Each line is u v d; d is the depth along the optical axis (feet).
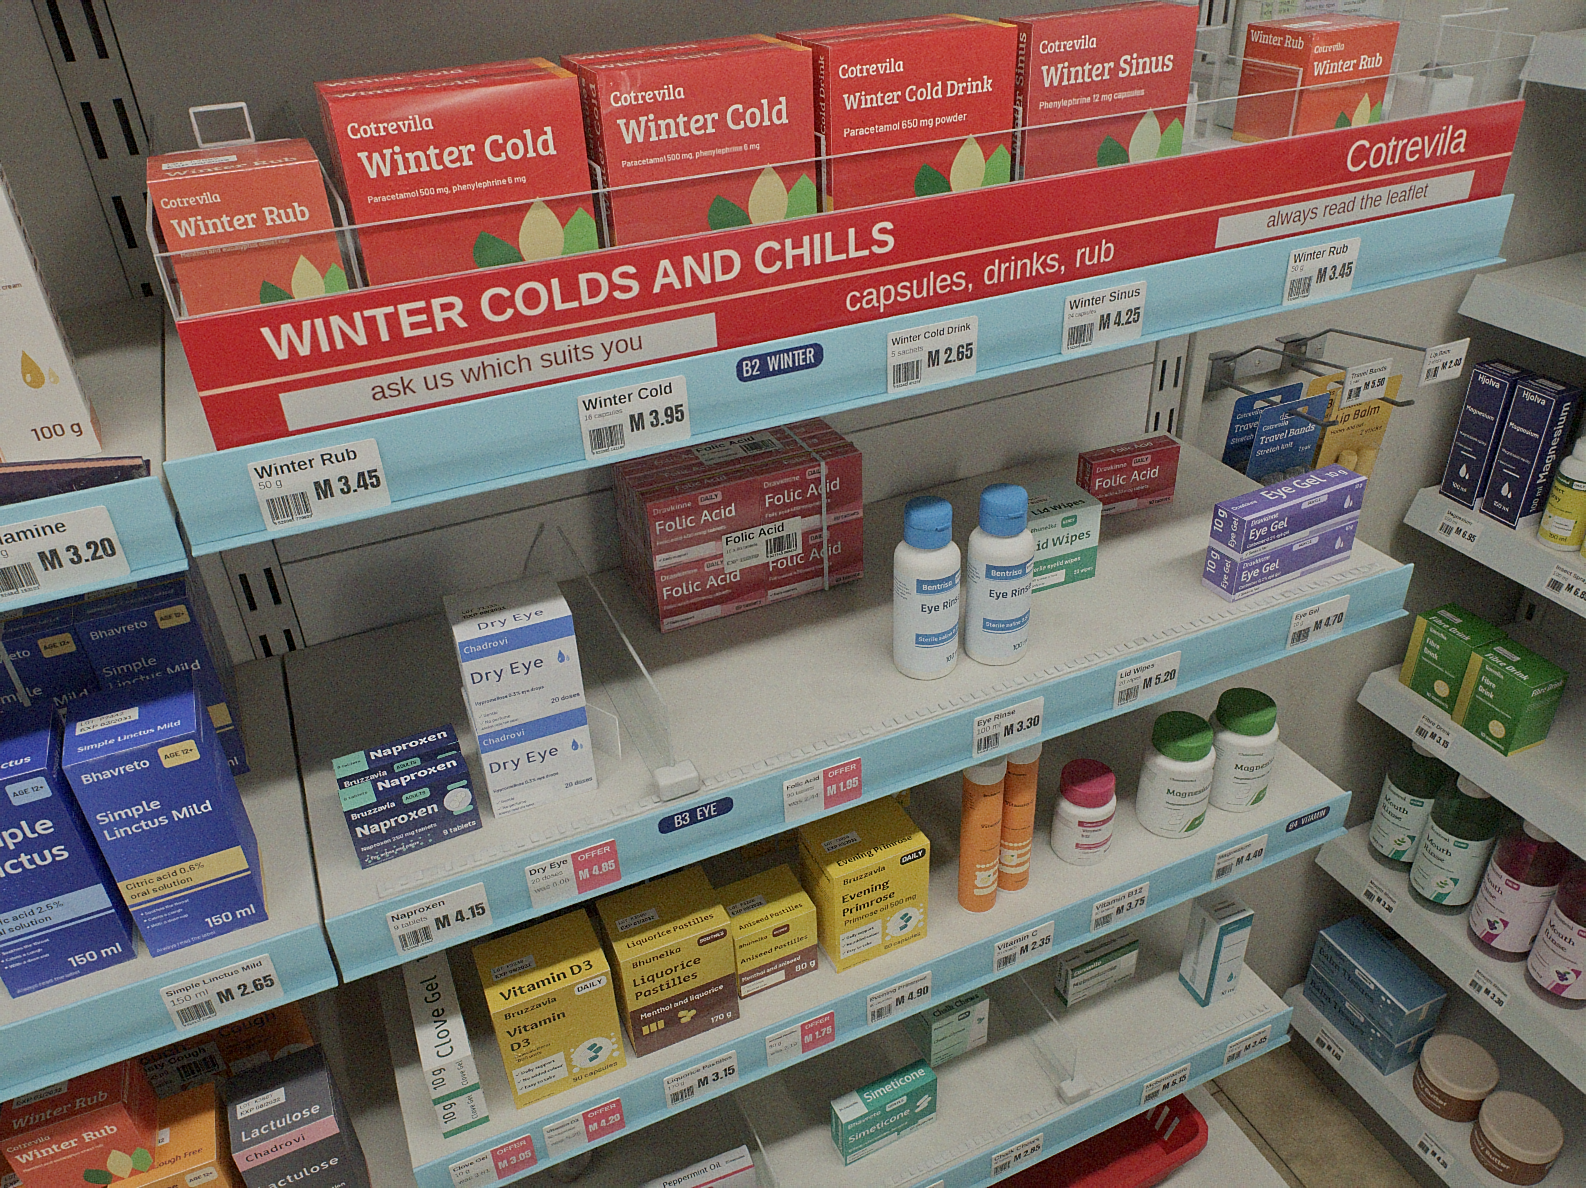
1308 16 2.239
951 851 3.162
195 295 1.546
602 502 2.964
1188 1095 4.406
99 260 2.275
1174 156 2.072
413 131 1.561
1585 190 4.052
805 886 2.882
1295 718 4.828
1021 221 1.993
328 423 1.679
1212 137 2.327
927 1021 3.543
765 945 2.728
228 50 2.202
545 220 1.684
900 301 1.969
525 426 1.781
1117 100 1.975
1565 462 3.862
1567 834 4.106
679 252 1.773
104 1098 2.178
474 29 2.353
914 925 2.877
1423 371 3.277
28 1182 2.179
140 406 1.852
